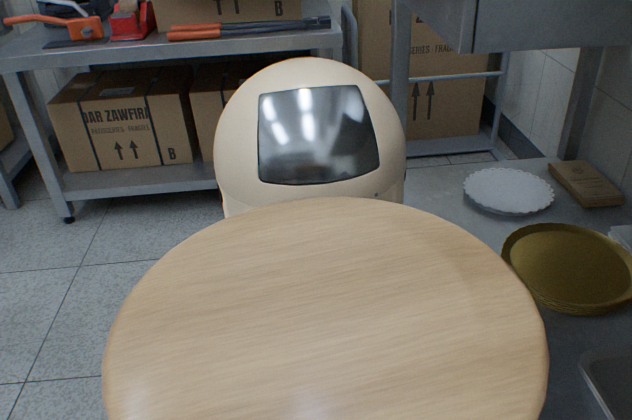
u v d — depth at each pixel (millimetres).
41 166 1467
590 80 1263
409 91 1836
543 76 1592
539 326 348
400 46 1169
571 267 990
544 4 658
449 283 380
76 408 1022
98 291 1321
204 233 454
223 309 368
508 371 314
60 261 1434
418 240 426
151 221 1586
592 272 975
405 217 459
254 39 1302
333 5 1848
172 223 1571
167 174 1592
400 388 305
